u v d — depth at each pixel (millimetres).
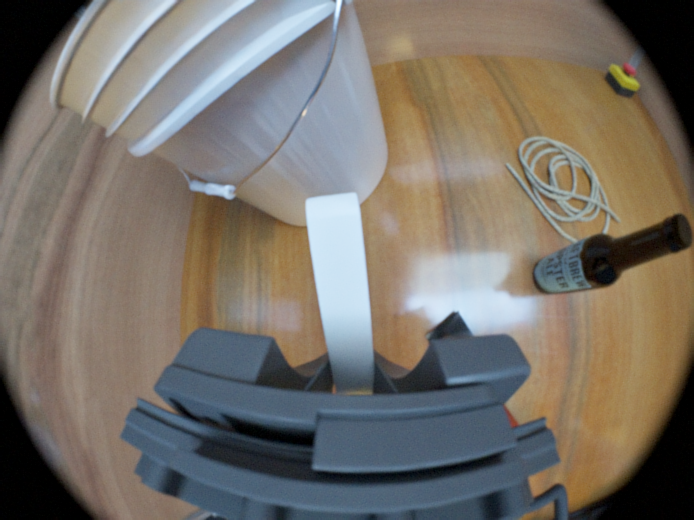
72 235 215
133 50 55
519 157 283
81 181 224
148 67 69
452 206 311
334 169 247
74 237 219
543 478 163
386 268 324
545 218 260
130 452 220
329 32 117
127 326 312
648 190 176
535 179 265
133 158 332
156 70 74
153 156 382
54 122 140
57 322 172
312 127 179
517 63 313
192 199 508
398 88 387
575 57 239
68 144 181
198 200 504
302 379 61
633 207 193
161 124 110
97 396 208
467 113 331
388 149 363
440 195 320
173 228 450
